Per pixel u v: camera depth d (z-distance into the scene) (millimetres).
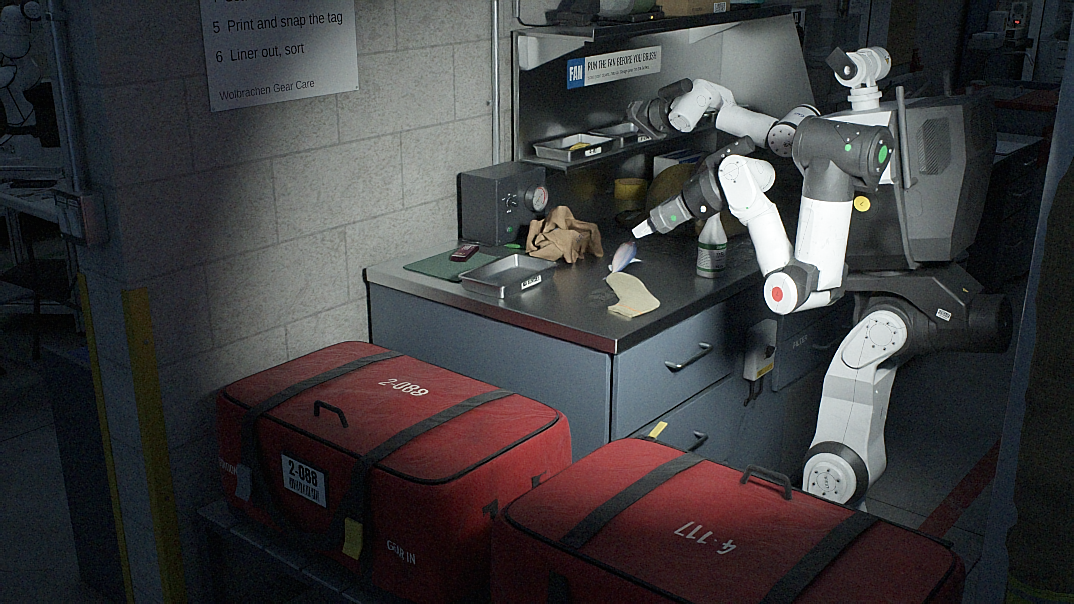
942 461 3628
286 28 2387
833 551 1701
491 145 3012
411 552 1987
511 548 1803
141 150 2181
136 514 2487
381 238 2760
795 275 1946
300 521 2203
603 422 2340
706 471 1978
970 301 2012
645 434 2450
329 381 2359
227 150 2341
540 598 1786
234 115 2335
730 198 2050
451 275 2634
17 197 4042
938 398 4104
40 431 3840
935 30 5470
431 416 2162
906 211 1974
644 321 2343
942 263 2098
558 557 1739
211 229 2353
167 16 2161
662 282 2595
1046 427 1103
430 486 1943
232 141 2345
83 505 2837
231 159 2354
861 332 2104
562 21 3134
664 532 1766
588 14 2883
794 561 1682
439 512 1943
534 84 3029
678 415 2554
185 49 2208
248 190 2407
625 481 1934
